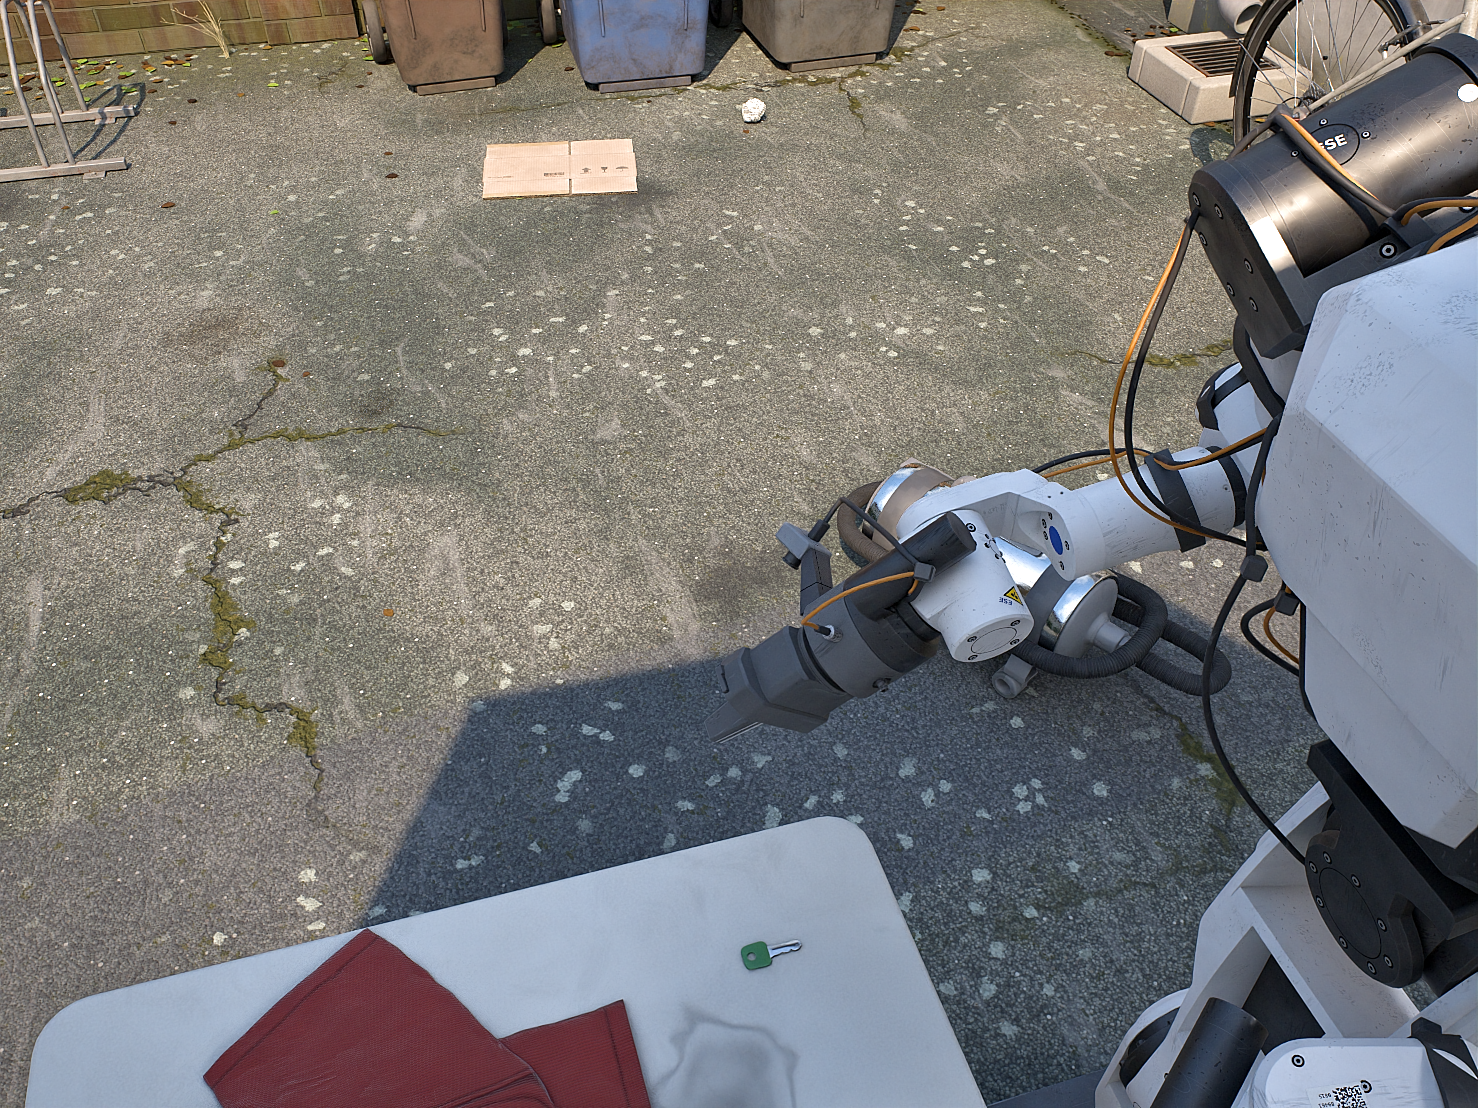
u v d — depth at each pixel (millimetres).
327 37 4465
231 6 4348
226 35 4404
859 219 3506
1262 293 662
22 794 2021
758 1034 965
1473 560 495
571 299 3175
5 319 3081
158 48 4371
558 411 2814
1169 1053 995
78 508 2551
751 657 974
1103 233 3454
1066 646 2051
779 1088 934
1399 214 610
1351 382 556
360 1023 964
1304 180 641
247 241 3384
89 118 3939
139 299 3157
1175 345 3034
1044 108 4085
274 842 1955
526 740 2109
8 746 2093
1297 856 842
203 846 1949
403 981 990
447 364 2951
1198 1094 653
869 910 1046
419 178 3675
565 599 2363
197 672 2219
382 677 2213
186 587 2380
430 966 1005
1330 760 753
